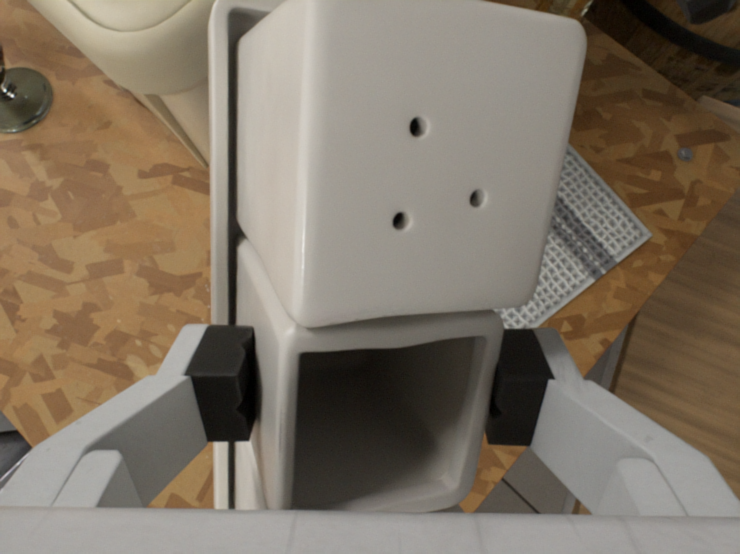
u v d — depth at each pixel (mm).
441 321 81
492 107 64
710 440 527
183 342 92
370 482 97
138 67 247
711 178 473
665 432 72
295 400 75
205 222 454
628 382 540
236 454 135
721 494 63
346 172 59
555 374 84
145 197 459
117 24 237
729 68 1001
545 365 86
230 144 118
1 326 429
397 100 59
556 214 458
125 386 418
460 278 71
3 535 51
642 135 483
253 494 107
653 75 499
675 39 985
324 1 53
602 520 53
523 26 62
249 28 111
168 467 85
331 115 57
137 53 239
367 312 67
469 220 68
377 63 57
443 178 65
